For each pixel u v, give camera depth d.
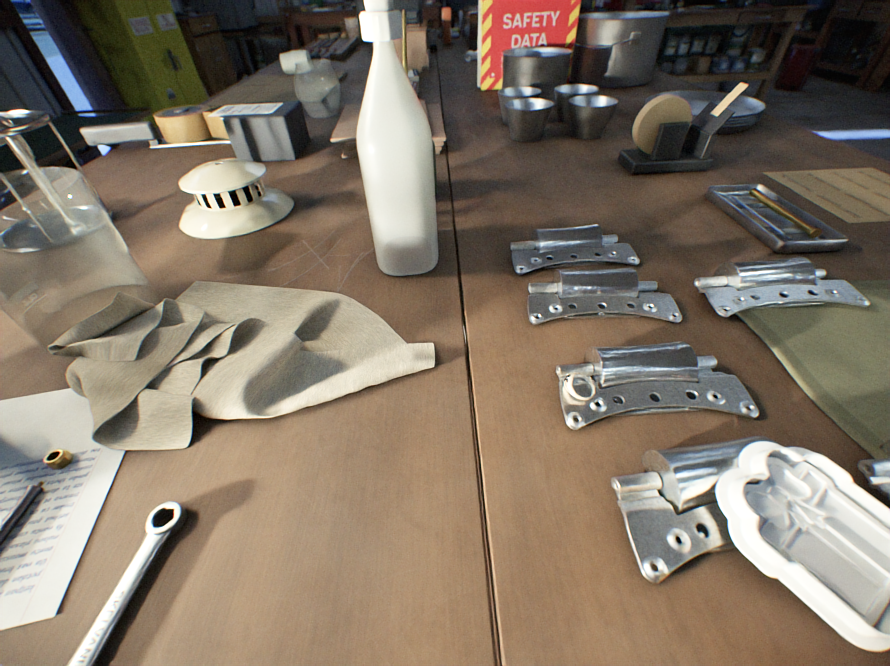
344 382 0.310
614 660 0.185
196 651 0.193
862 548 0.202
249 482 0.259
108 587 0.216
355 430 0.286
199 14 4.378
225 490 0.255
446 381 0.317
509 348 0.342
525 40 1.048
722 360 0.323
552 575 0.212
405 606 0.204
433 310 0.385
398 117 0.334
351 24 2.113
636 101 0.963
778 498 0.216
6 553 0.230
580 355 0.333
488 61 1.069
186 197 0.619
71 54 3.172
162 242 0.511
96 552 0.230
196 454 0.276
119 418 0.297
